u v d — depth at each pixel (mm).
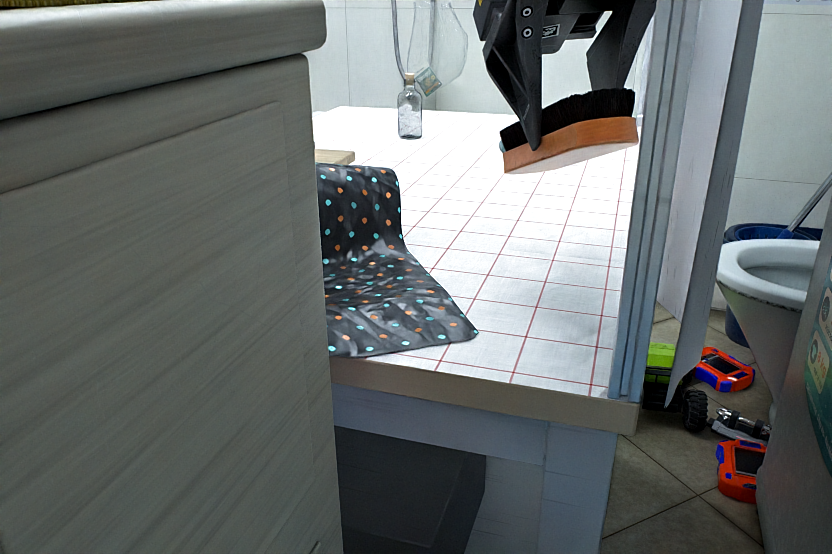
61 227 165
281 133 262
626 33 456
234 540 266
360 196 626
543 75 2014
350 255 617
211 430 240
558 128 469
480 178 868
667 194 354
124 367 193
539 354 463
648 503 1345
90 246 175
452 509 812
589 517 466
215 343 236
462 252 635
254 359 264
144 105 190
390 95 2191
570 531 476
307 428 319
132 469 202
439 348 472
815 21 1737
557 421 431
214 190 224
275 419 287
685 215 485
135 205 189
